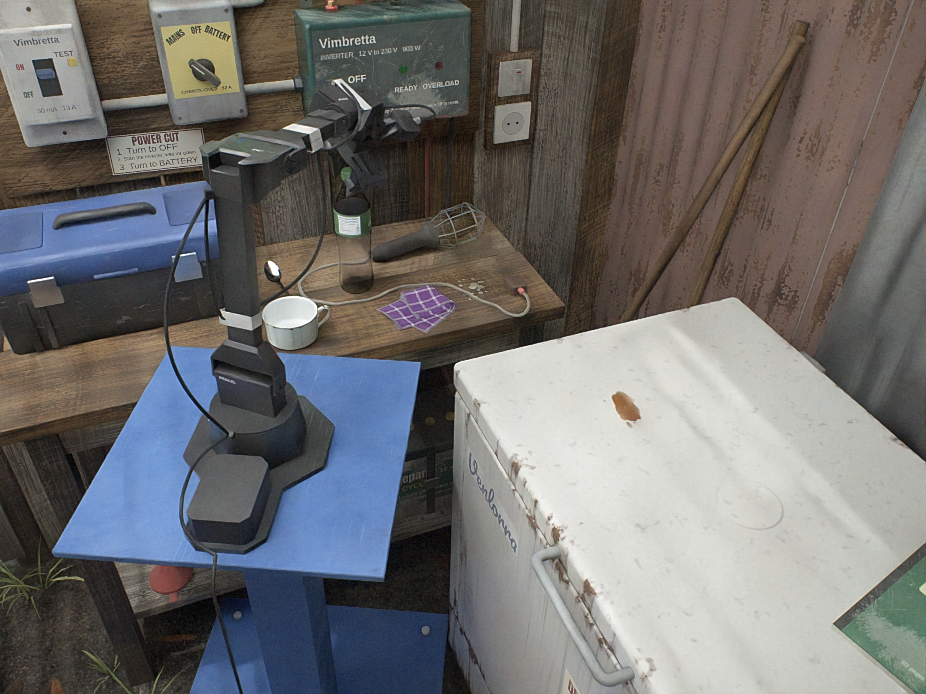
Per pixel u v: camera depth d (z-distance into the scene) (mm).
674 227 1801
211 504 1032
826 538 1037
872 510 1076
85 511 1086
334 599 1935
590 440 1166
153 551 1038
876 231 1274
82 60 1302
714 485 1104
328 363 1344
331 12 1422
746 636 923
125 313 1401
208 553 1038
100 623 1868
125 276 1358
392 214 1792
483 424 1219
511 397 1234
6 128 1373
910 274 1234
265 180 954
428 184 1759
